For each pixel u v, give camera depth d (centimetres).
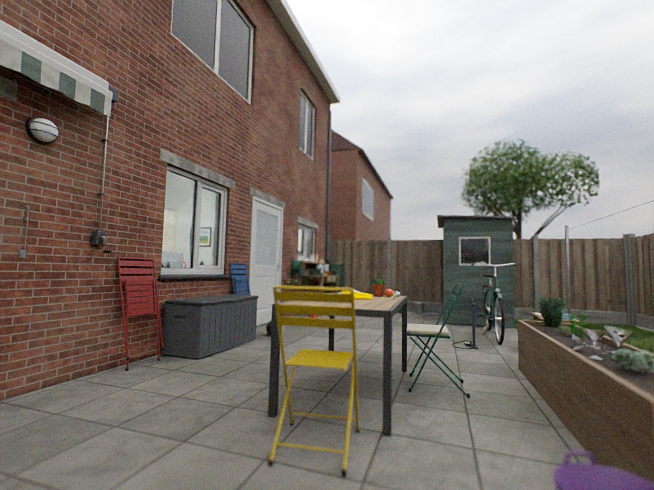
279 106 648.4
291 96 700.8
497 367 350.6
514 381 306.3
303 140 780.5
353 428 206.6
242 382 285.5
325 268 817.2
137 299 332.7
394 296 296.0
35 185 259.4
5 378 242.0
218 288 469.1
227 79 503.4
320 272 735.3
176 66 396.7
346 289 167.4
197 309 356.7
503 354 409.3
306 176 777.6
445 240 652.4
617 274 705.1
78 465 163.8
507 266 614.8
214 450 178.7
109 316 315.8
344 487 150.7
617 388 153.4
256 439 191.1
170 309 368.0
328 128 931.2
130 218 337.1
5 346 241.9
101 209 303.9
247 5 543.0
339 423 212.9
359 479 156.8
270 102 614.2
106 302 313.0
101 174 308.9
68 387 267.1
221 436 193.8
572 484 126.1
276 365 221.8
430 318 714.9
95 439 188.1
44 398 244.7
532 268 757.6
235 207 508.3
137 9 346.9
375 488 150.4
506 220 621.2
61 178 276.8
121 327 327.6
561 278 738.6
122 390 262.2
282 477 156.7
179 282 399.5
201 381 286.3
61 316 276.5
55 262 272.3
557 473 123.5
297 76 730.5
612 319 702.4
